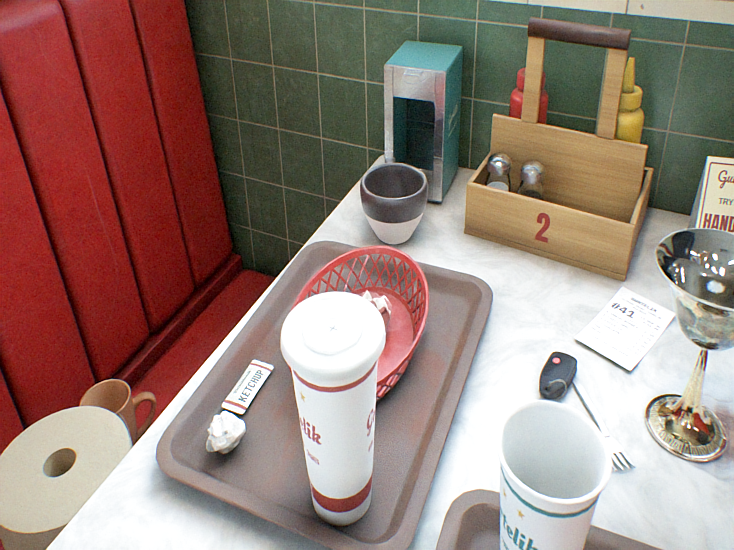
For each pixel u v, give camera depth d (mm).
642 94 985
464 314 852
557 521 473
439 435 676
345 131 1267
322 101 1264
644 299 859
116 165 1177
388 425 713
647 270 915
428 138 1149
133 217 1225
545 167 979
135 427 1085
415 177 1002
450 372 762
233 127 1399
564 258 931
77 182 1102
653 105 984
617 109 890
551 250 937
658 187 1029
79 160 1101
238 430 682
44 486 802
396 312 856
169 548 613
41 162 1036
